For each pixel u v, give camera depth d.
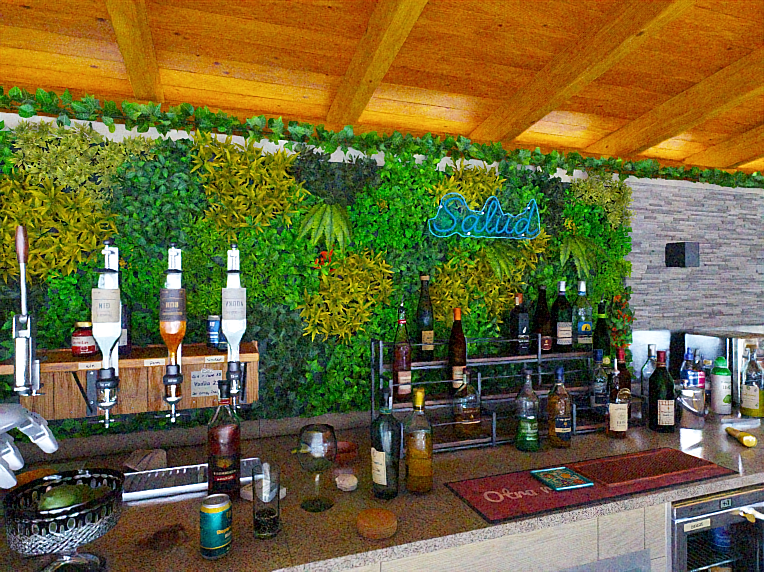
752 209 2.659
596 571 1.241
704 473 1.409
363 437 1.762
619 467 1.442
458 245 2.006
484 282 2.025
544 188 2.133
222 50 1.780
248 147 1.735
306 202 1.788
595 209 2.241
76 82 1.932
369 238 1.868
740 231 2.623
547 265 2.147
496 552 1.145
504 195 2.081
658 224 2.425
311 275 1.822
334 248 1.837
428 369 2.000
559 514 1.171
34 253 1.491
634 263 2.361
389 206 1.904
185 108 1.663
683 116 2.249
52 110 1.551
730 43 1.898
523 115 2.123
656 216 2.417
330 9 1.597
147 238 1.632
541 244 2.145
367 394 1.862
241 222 1.733
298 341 1.782
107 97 1.754
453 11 1.637
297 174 1.776
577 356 2.040
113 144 1.596
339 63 1.897
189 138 1.699
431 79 2.042
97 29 1.635
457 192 1.998
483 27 1.727
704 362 2.220
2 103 1.482
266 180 1.731
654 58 1.973
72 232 1.537
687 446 1.655
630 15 1.572
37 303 1.514
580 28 1.760
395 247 1.897
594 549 1.245
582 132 2.637
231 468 1.241
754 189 2.701
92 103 1.586
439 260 1.968
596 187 2.270
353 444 1.588
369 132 1.932
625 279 2.350
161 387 1.649
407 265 1.971
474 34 1.763
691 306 2.496
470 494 1.271
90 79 1.917
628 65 2.014
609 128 2.604
